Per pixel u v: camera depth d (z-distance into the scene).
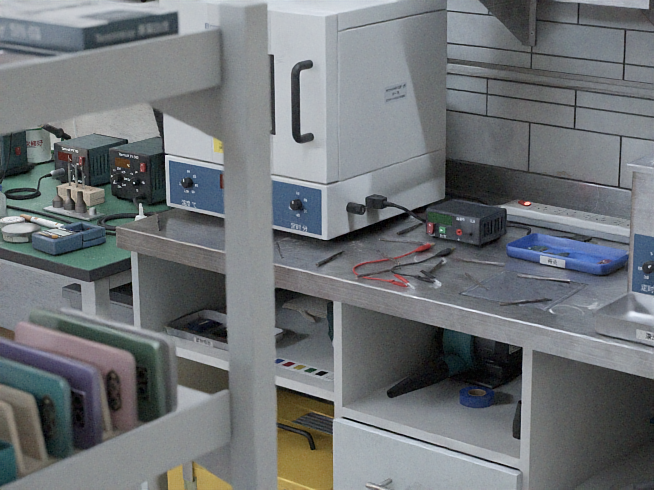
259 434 1.441
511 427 2.785
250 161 1.369
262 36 1.353
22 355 1.395
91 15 1.300
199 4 3.002
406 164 3.089
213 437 1.433
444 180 3.198
